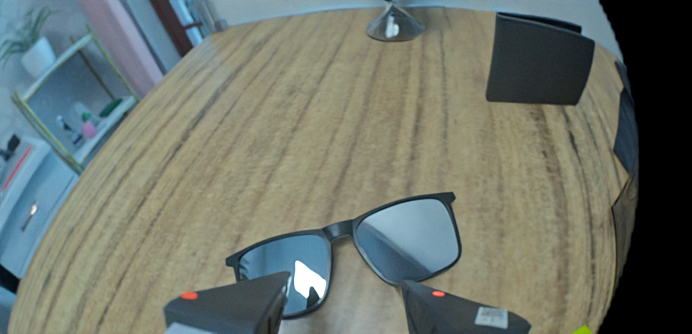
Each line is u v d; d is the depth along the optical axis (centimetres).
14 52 64.6
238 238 17.2
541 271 9.6
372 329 11.4
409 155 17.3
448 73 21.3
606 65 14.5
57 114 97.4
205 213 19.4
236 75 32.0
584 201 10.2
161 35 114.3
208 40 45.5
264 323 6.5
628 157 8.3
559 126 14.1
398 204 14.2
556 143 13.5
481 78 19.7
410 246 12.8
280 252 14.6
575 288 7.8
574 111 14.1
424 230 13.1
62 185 65.5
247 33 41.2
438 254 12.2
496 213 12.8
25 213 53.7
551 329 7.3
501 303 9.8
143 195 22.9
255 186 19.6
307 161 19.7
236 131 24.6
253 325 5.9
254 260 15.1
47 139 91.7
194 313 6.1
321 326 12.3
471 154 15.7
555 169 12.5
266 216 17.7
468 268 11.6
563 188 11.5
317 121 22.1
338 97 23.4
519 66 14.5
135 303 15.9
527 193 12.6
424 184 15.6
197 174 22.4
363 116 20.9
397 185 16.2
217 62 36.8
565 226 10.2
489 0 26.2
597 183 10.1
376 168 17.5
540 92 15.1
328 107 22.9
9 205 46.6
